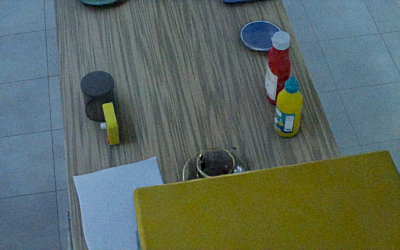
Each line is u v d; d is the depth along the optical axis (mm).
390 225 934
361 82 3131
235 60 1962
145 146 1780
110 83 1779
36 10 3444
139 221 944
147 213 950
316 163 999
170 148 1776
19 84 3139
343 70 3177
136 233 1017
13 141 2940
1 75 3175
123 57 1973
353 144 2917
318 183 978
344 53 3243
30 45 3292
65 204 2746
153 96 1883
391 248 912
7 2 3485
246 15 2076
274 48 1743
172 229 935
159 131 1809
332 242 919
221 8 2095
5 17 3416
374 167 994
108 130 1731
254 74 1929
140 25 2052
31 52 3263
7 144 2930
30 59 3235
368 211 948
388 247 913
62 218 2706
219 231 932
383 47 3268
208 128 1814
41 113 3033
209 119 1833
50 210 2728
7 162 2872
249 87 1900
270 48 1796
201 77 1924
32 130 2976
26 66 3208
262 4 2105
